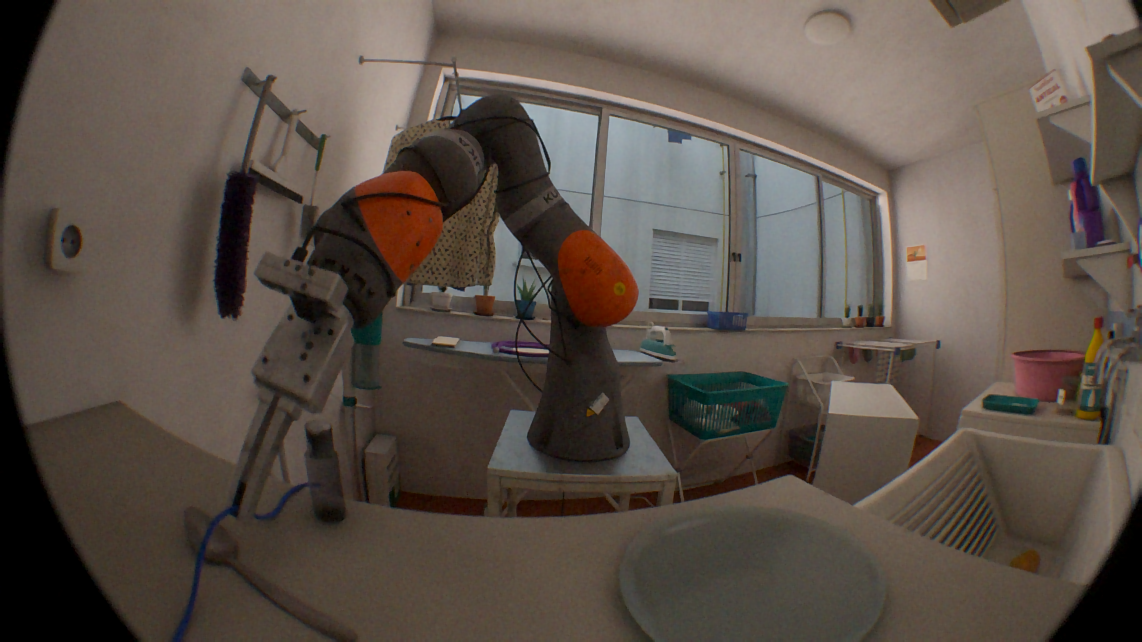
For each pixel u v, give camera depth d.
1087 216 0.255
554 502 1.609
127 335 0.185
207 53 0.282
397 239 0.343
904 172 2.557
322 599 0.116
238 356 0.495
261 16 0.386
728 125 2.171
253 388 0.539
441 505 1.394
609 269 0.684
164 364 0.265
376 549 0.196
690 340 1.935
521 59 1.829
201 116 0.321
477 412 1.593
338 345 0.261
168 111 0.236
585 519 0.311
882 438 0.833
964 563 0.106
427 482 1.472
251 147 0.448
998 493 0.287
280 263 0.223
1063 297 0.481
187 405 0.307
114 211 0.159
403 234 0.351
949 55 1.100
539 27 1.696
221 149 0.400
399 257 0.345
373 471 1.184
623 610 0.177
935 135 1.896
